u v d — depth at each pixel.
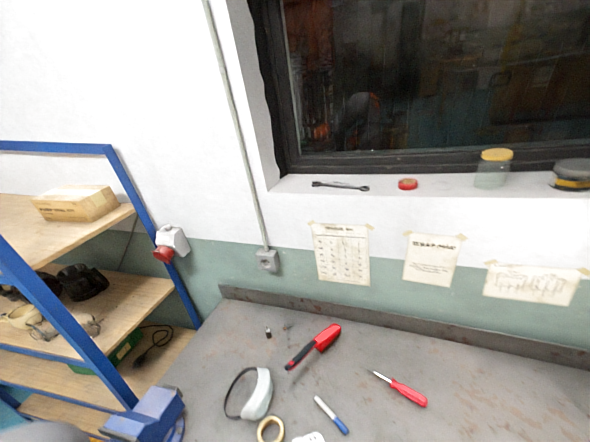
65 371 1.652
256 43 0.920
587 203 0.776
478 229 0.891
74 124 1.175
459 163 0.973
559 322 0.983
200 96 0.940
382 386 1.020
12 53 1.086
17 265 0.931
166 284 1.501
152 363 1.606
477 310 1.055
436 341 1.136
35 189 1.483
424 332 1.150
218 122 0.968
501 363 1.050
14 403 2.002
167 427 0.951
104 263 1.684
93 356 1.162
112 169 1.247
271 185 1.086
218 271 1.414
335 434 0.923
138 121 1.071
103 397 1.495
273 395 1.039
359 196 0.949
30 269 0.959
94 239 1.579
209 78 0.899
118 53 0.955
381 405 0.973
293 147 1.116
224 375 1.125
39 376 1.652
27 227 1.192
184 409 1.047
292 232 1.126
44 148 1.266
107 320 1.349
